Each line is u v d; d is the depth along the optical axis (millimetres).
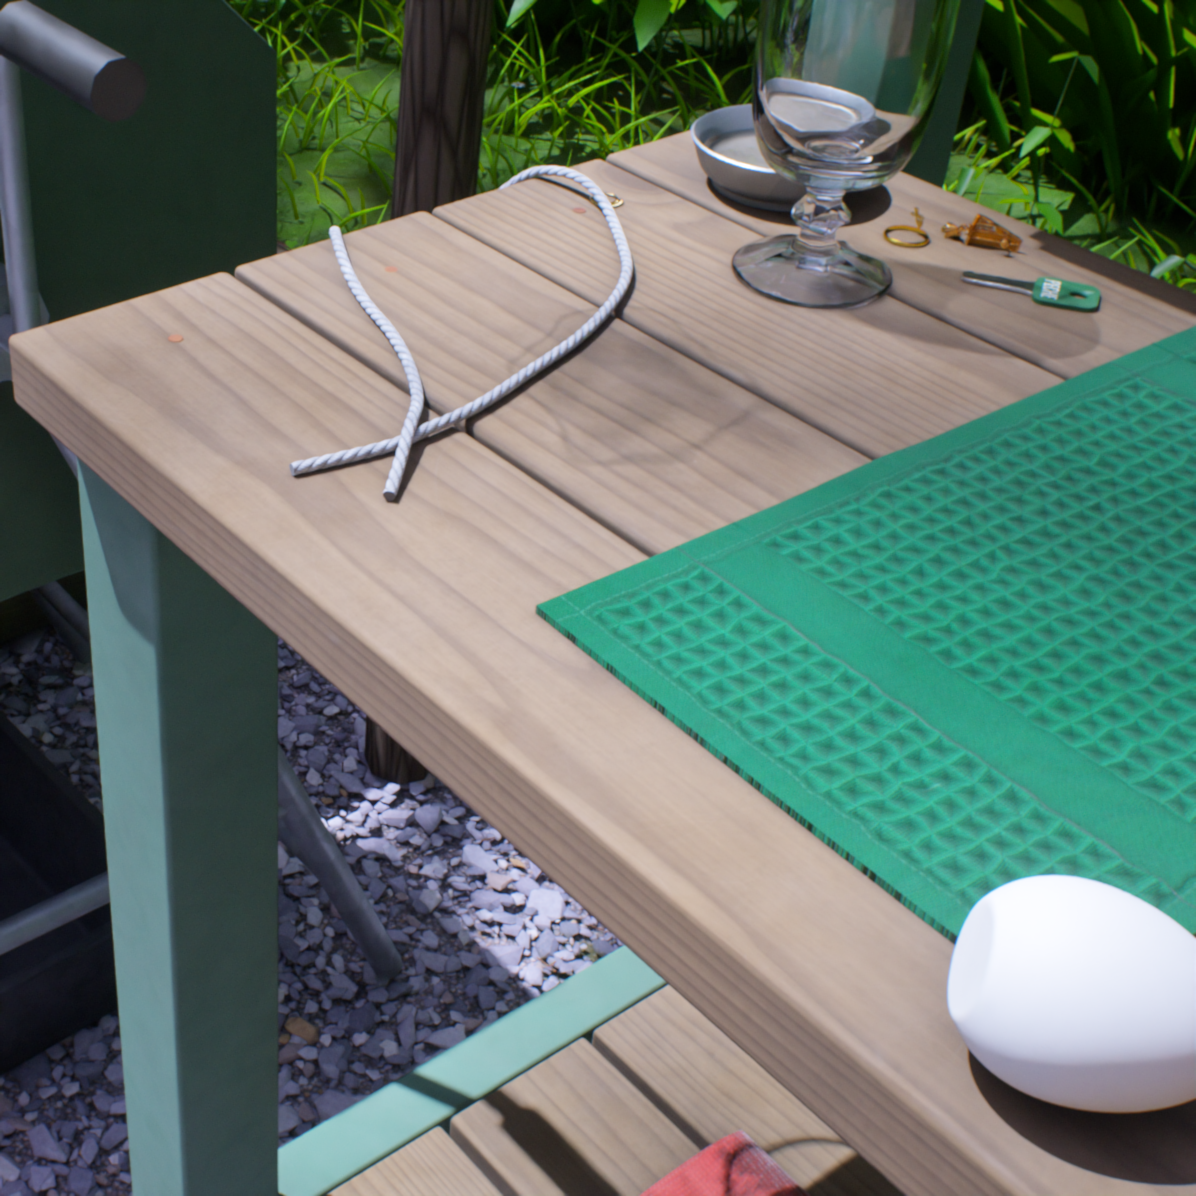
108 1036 1457
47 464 1076
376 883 1589
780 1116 1034
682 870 451
